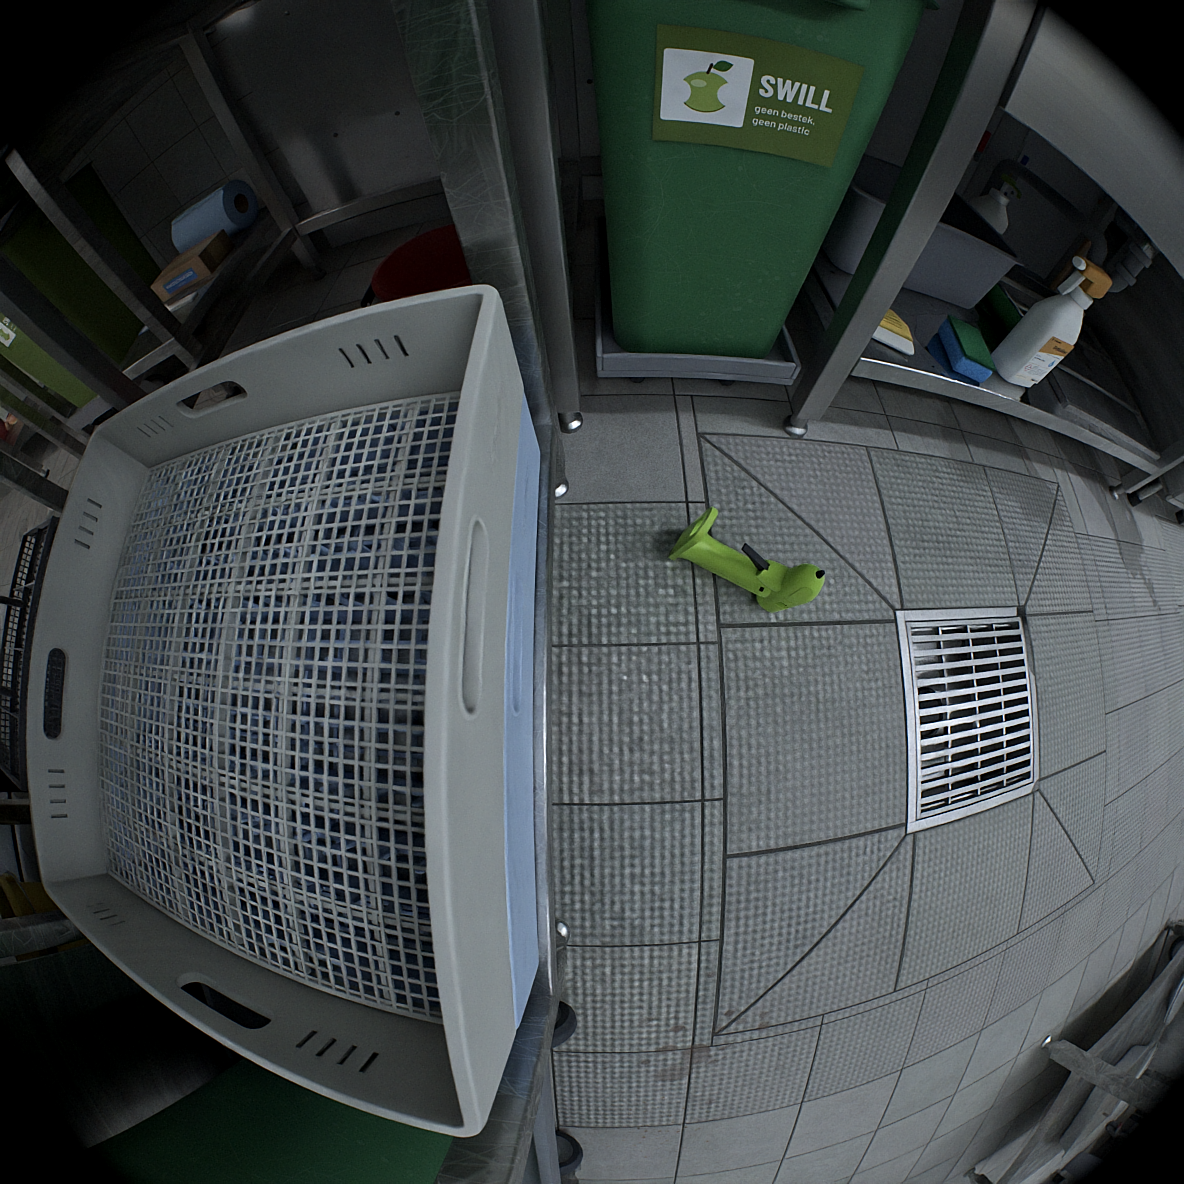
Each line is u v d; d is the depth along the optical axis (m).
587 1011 0.418
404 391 0.304
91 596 0.254
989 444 0.609
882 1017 0.379
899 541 0.566
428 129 0.130
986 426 0.620
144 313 0.381
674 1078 0.379
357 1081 0.121
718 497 0.586
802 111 0.164
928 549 0.562
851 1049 0.367
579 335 0.672
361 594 0.379
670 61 0.140
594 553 0.570
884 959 0.411
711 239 0.318
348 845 0.274
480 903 0.178
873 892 0.445
